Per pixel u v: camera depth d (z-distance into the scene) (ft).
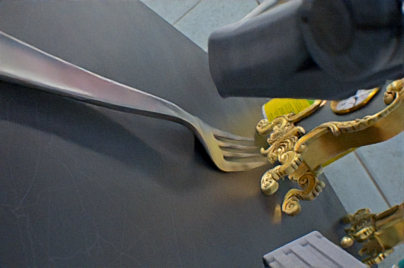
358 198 1.279
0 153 0.244
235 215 0.498
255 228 0.530
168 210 0.371
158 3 1.960
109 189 0.315
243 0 1.686
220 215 0.461
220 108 0.724
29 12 0.364
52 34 0.377
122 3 0.597
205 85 0.727
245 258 0.452
